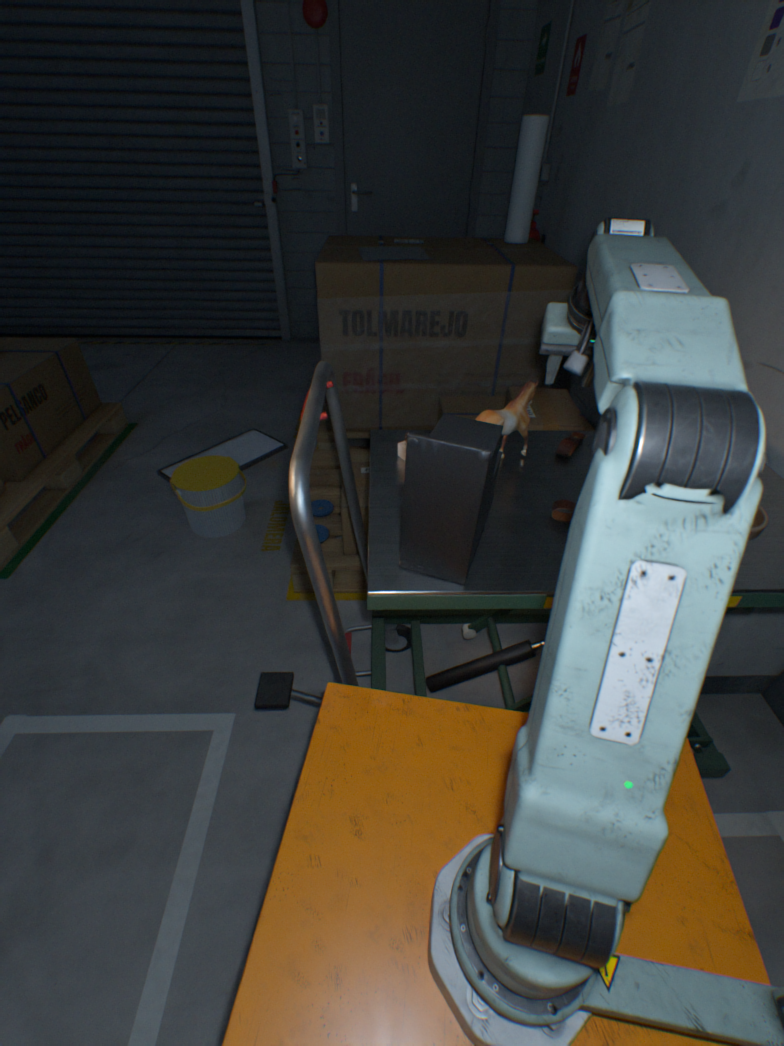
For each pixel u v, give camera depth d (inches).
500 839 14.71
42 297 146.34
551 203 102.59
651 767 11.58
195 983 36.94
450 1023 18.12
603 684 11.32
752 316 47.73
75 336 152.94
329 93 119.89
